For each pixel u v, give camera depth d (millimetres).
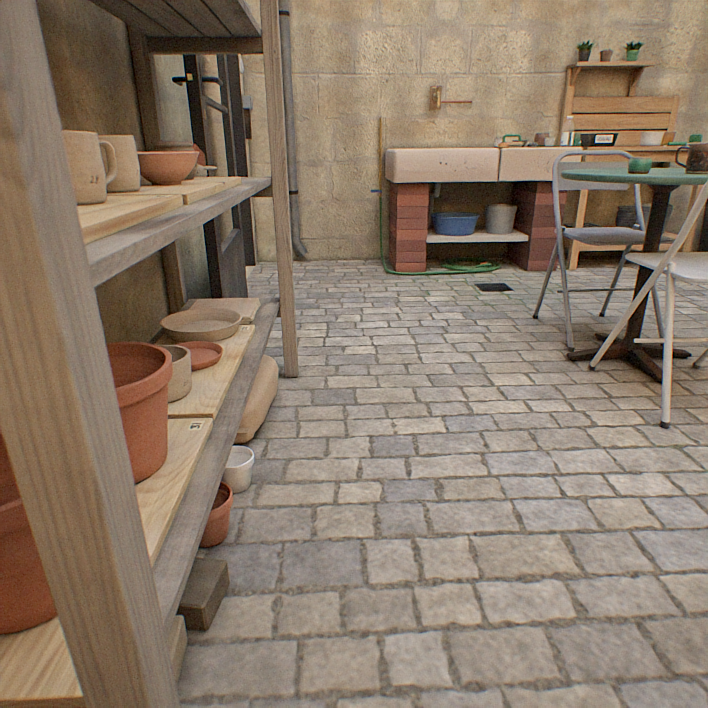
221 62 2403
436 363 2058
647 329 2426
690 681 832
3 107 242
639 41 3492
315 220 3845
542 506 1234
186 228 708
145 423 773
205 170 1499
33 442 309
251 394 1509
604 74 3559
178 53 1546
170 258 1754
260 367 1695
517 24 3424
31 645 544
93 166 686
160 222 662
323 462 1415
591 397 1772
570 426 1590
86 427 310
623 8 3414
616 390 1814
